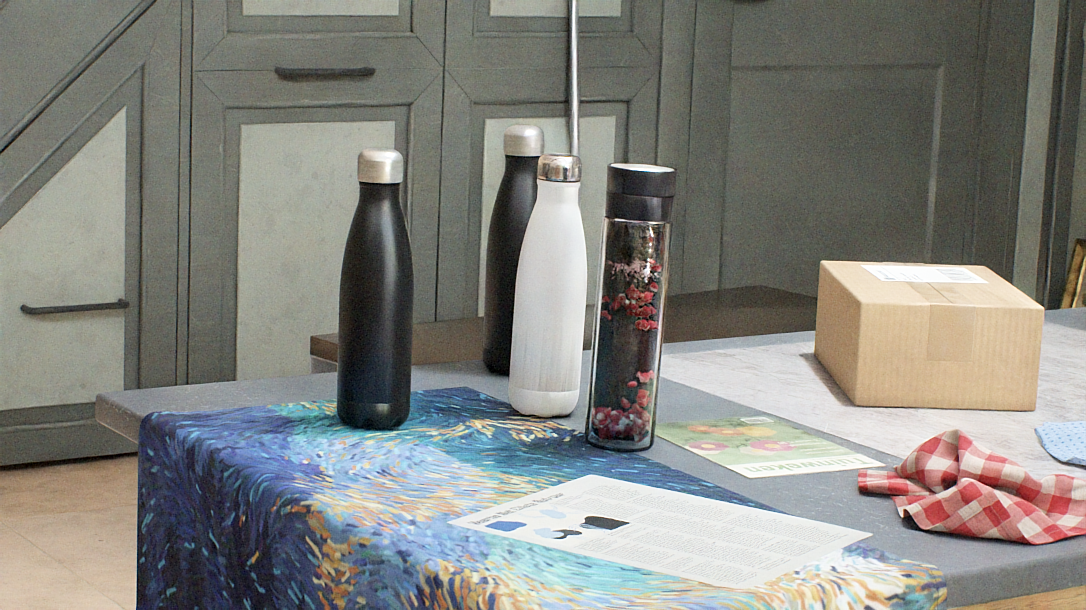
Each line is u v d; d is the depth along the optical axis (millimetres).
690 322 4685
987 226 6438
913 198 6293
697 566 1818
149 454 2215
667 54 5758
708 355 2642
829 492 2064
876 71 6155
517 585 1749
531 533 1890
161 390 2355
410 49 5379
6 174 4910
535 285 2275
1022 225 6528
